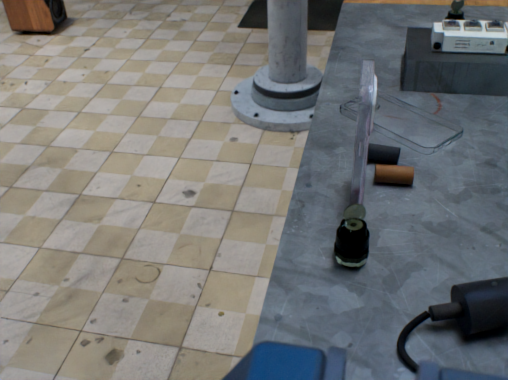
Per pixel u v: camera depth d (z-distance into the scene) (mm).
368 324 460
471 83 750
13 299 1729
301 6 2293
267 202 2044
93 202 2102
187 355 1528
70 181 2221
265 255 1823
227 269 1782
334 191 605
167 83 2874
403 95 768
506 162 630
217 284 1732
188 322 1619
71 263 1844
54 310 1684
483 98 749
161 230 1952
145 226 1974
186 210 2033
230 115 2573
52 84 2940
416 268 507
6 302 1721
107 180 2212
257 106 2529
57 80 2976
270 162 2250
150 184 2174
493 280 441
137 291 1728
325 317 468
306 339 451
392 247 531
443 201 581
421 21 978
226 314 1635
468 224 551
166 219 1999
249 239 1889
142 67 3048
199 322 1617
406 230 549
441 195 589
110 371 1500
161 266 1809
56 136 2508
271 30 2377
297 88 2445
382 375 421
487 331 448
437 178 613
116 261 1840
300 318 469
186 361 1512
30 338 1604
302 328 460
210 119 2553
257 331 460
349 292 489
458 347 437
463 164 631
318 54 3057
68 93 2845
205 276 1763
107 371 1501
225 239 1896
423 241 535
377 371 424
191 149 2360
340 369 236
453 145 663
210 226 1954
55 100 2791
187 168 2248
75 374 1499
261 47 3176
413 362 421
